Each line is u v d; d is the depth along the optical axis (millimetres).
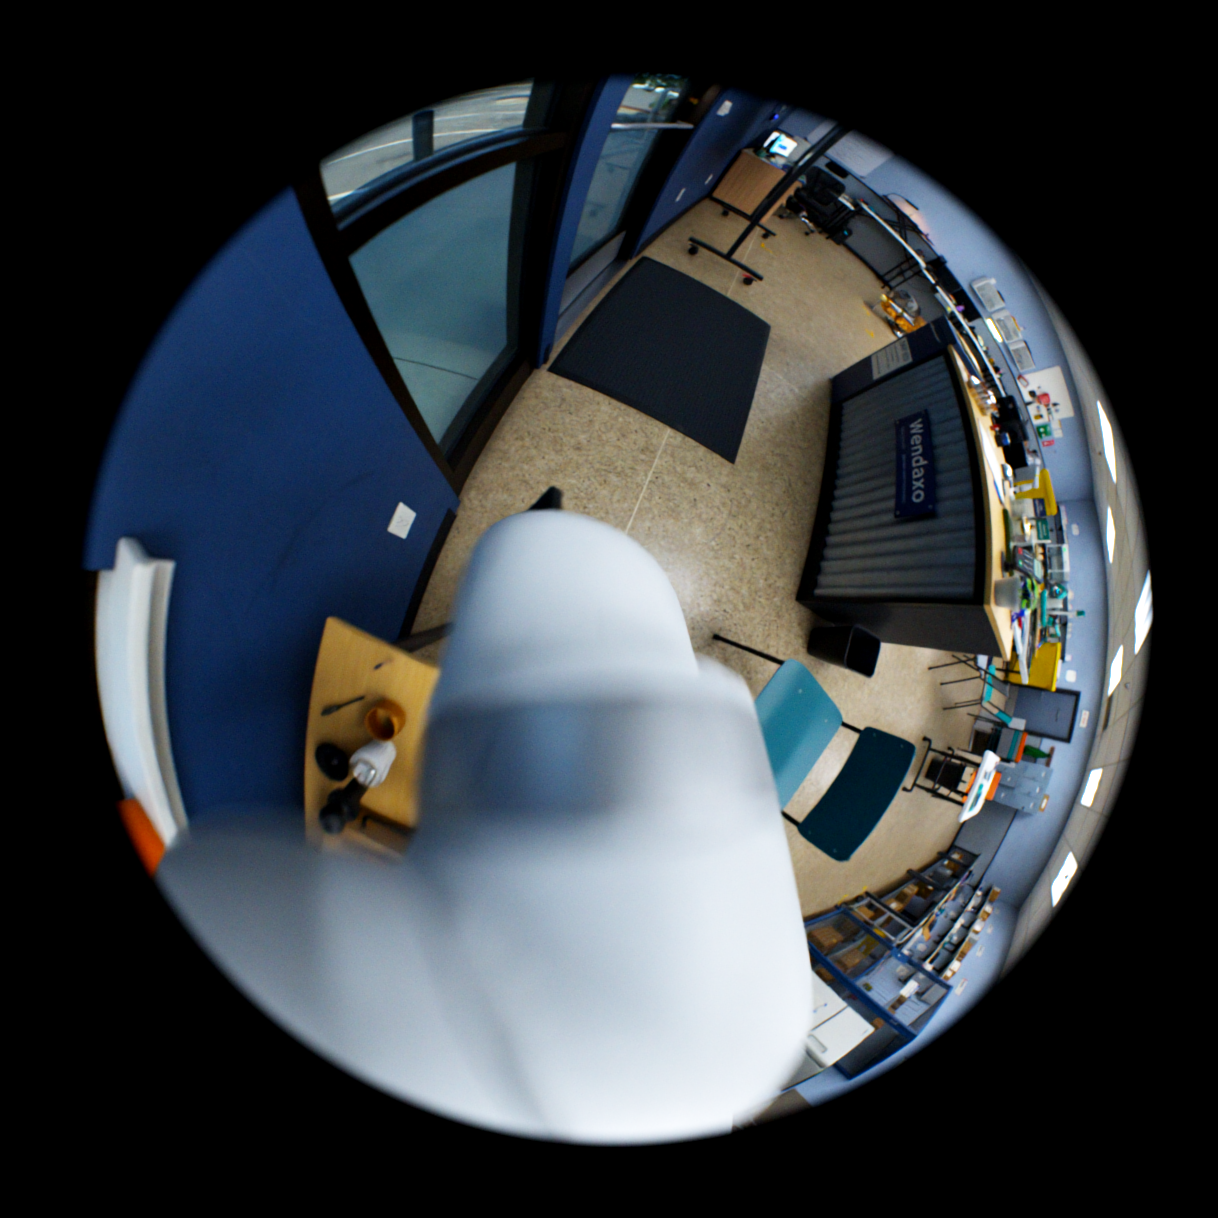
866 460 1199
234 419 132
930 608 789
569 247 566
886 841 1996
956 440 705
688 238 1283
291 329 135
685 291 1269
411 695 403
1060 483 1974
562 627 60
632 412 1228
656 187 631
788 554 1435
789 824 1541
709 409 1305
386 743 382
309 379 211
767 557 1402
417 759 405
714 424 1312
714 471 1325
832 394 1533
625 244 1059
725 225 1369
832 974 962
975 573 607
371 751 336
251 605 261
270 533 266
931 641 1017
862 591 1083
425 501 778
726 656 1361
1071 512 1916
